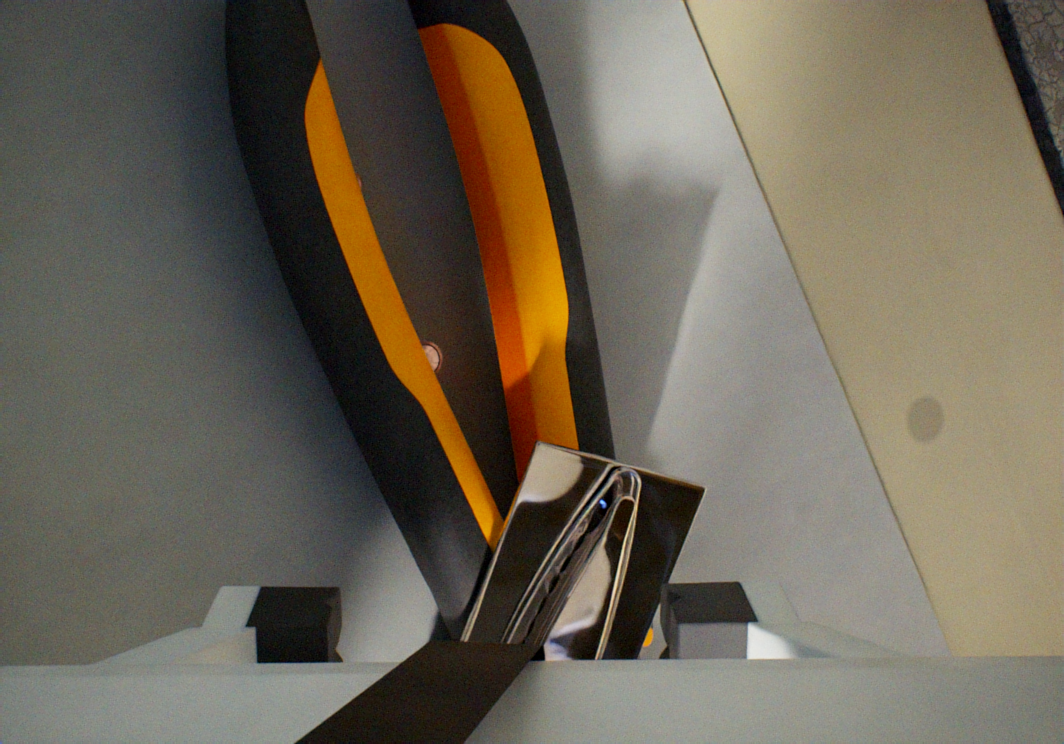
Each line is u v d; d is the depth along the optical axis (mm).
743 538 308
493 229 265
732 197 303
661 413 299
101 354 253
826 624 318
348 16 266
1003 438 337
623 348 294
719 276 303
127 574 257
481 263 281
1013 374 337
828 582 318
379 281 250
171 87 253
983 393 334
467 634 260
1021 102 335
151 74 251
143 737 130
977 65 328
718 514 305
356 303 248
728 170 302
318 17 263
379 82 270
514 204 260
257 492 265
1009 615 340
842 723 133
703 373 302
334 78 266
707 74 299
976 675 143
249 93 241
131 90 250
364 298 249
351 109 269
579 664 147
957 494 332
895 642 326
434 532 260
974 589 336
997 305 334
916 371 326
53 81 244
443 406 257
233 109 249
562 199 263
